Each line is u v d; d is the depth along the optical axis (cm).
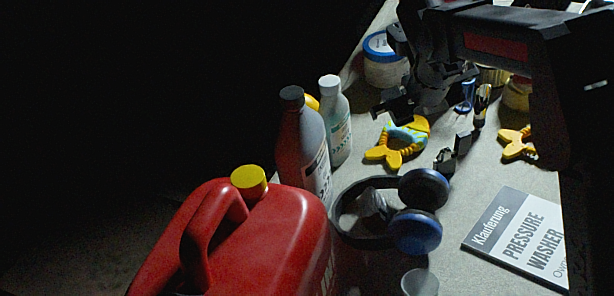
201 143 227.3
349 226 91.2
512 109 105.1
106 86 264.7
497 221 87.5
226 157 219.9
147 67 271.1
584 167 47.4
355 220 91.9
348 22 225.7
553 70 45.0
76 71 261.3
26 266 194.2
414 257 85.6
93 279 186.8
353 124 108.0
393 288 82.3
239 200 62.4
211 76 260.7
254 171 66.7
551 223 86.1
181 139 230.5
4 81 230.2
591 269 51.1
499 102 107.3
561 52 45.0
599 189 47.9
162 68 268.4
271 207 66.1
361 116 109.3
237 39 280.6
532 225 86.2
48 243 200.2
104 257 192.7
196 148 225.6
